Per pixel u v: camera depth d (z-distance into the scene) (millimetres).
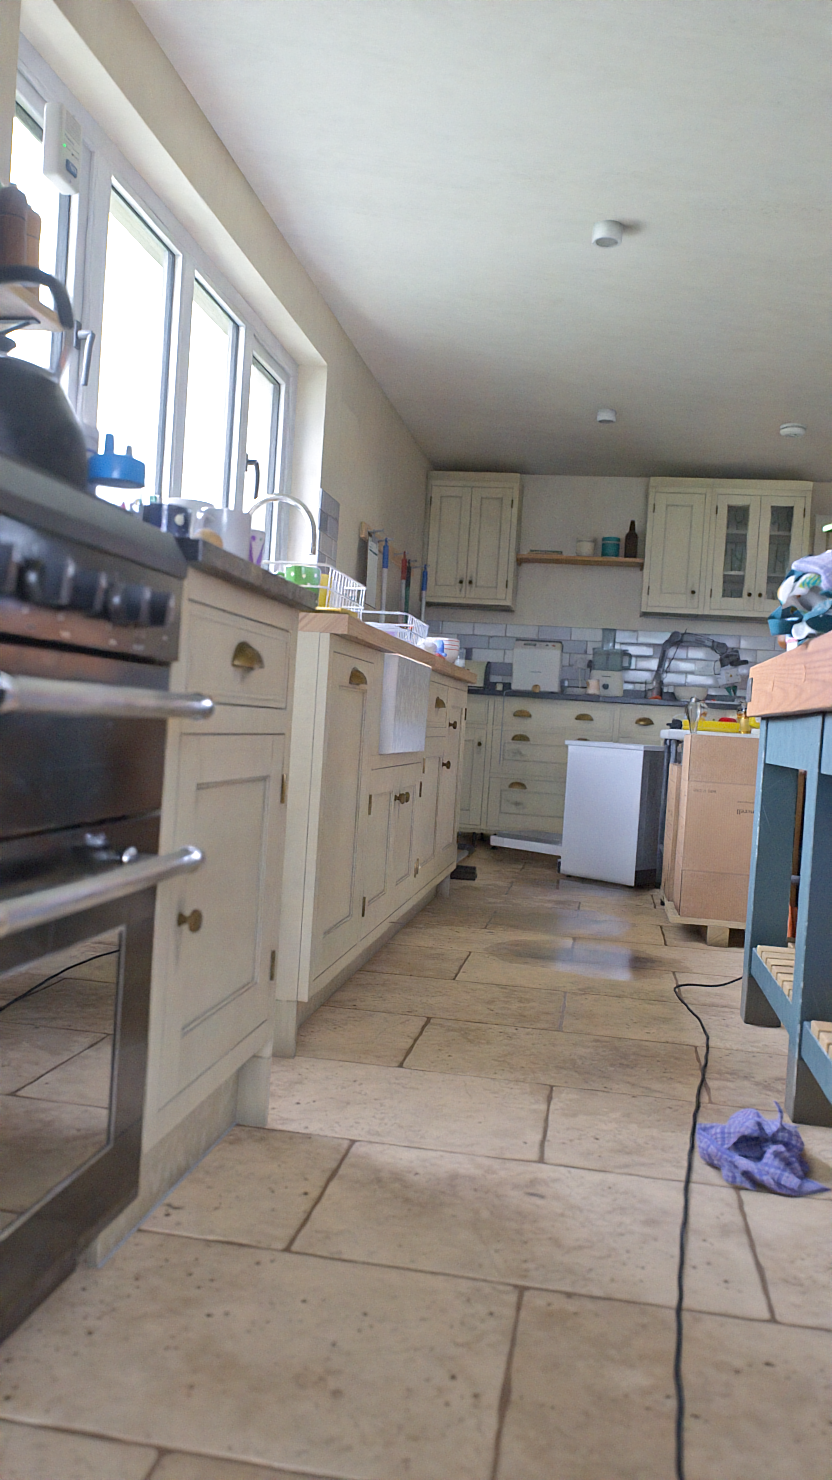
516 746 6306
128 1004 1298
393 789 3064
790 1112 2103
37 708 909
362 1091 2114
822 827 2074
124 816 1358
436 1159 1808
